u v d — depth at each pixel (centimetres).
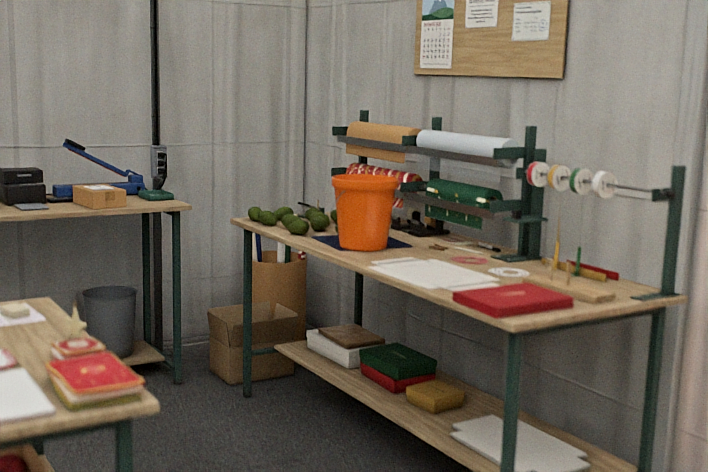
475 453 308.9
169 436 374.2
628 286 295.9
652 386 290.3
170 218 483.9
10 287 445.4
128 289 454.1
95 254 465.4
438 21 402.4
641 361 319.0
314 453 361.4
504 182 375.0
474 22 381.1
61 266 457.0
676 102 298.2
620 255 323.5
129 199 430.3
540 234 335.7
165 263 486.9
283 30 500.4
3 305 273.7
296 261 503.0
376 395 361.6
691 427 302.7
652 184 309.0
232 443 368.9
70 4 437.3
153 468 344.1
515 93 365.3
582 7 330.8
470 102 389.4
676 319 299.8
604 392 335.2
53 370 204.2
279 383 440.8
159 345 482.5
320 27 497.4
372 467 350.1
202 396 420.6
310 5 505.0
